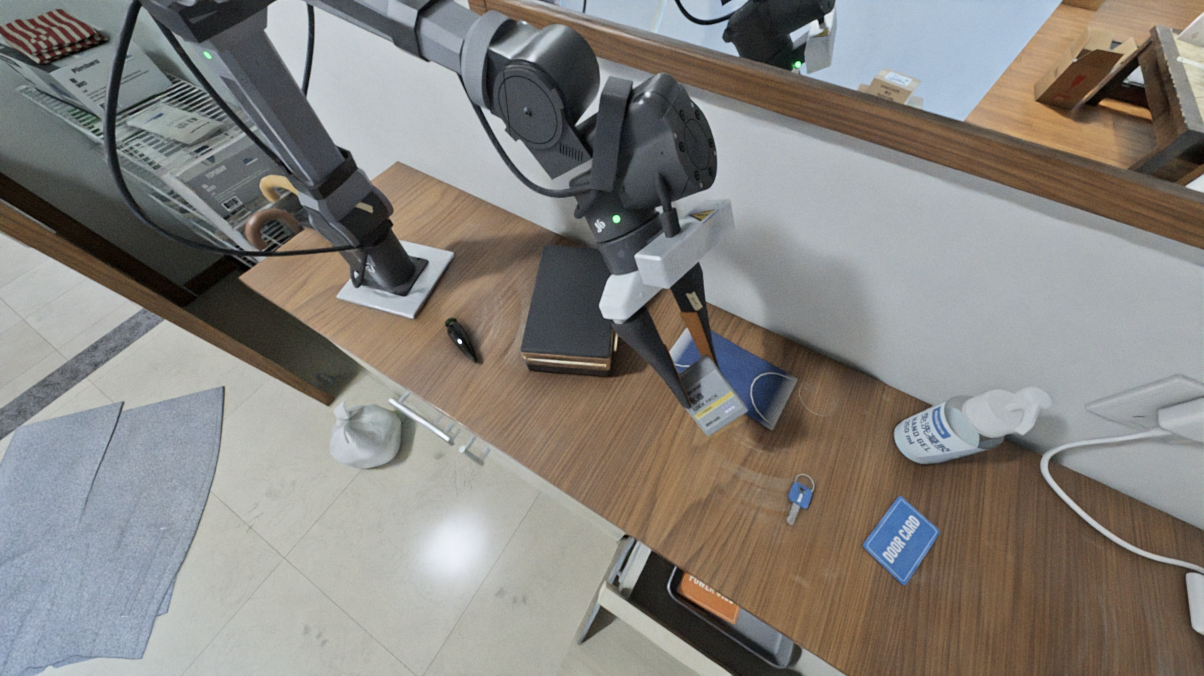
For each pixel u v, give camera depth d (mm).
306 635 1126
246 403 1477
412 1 234
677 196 261
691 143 244
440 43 238
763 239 483
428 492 1326
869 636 402
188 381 1519
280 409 1467
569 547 1249
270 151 417
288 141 392
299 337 1624
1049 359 409
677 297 375
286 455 1382
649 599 529
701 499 467
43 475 1325
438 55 245
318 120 410
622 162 257
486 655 1109
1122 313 342
